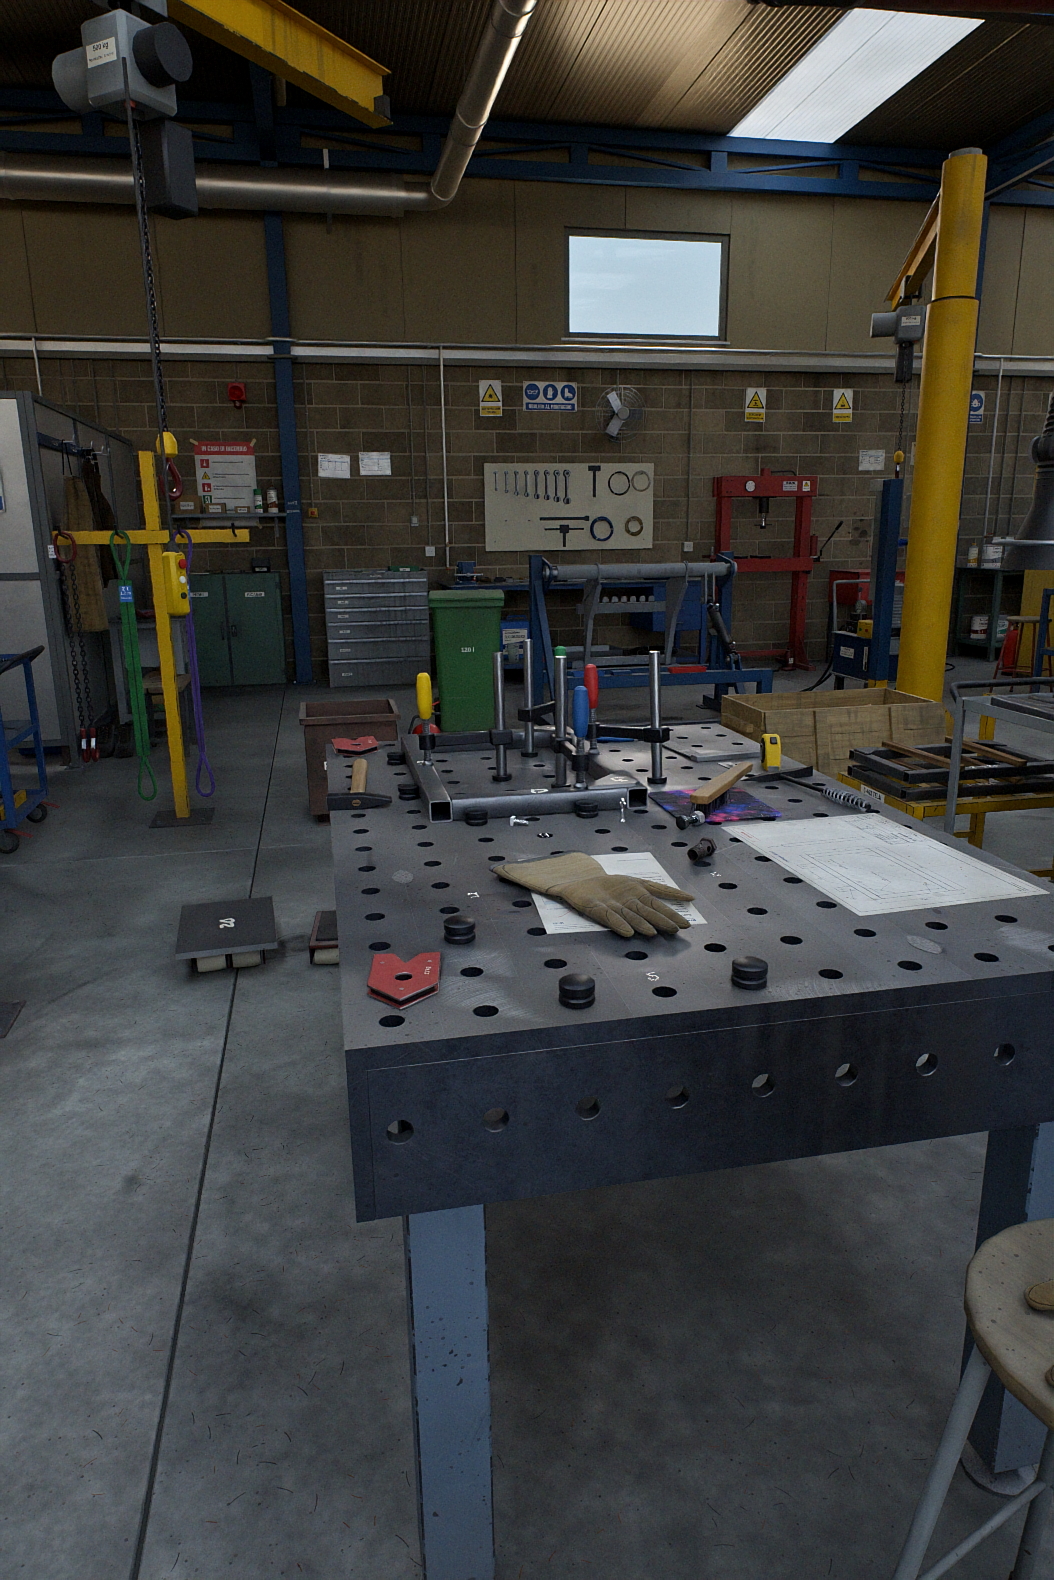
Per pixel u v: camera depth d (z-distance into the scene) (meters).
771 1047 1.098
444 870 1.515
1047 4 2.818
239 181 7.795
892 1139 1.163
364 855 1.589
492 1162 1.062
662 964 1.180
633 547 9.596
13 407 5.447
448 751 2.311
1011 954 1.195
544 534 9.395
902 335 7.552
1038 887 1.410
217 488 8.750
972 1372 0.982
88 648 6.473
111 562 6.489
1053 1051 1.179
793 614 9.748
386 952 1.224
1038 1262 1.020
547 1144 1.070
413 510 9.103
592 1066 1.058
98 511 6.363
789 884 1.436
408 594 8.779
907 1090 1.150
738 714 5.079
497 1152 1.060
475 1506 1.241
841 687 7.970
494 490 9.204
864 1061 1.127
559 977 1.150
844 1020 1.108
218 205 7.907
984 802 3.440
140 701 4.600
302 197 7.932
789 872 1.486
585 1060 1.054
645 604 7.327
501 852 1.595
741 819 1.751
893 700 5.366
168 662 4.667
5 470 5.513
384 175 8.032
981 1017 1.146
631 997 1.098
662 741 1.980
